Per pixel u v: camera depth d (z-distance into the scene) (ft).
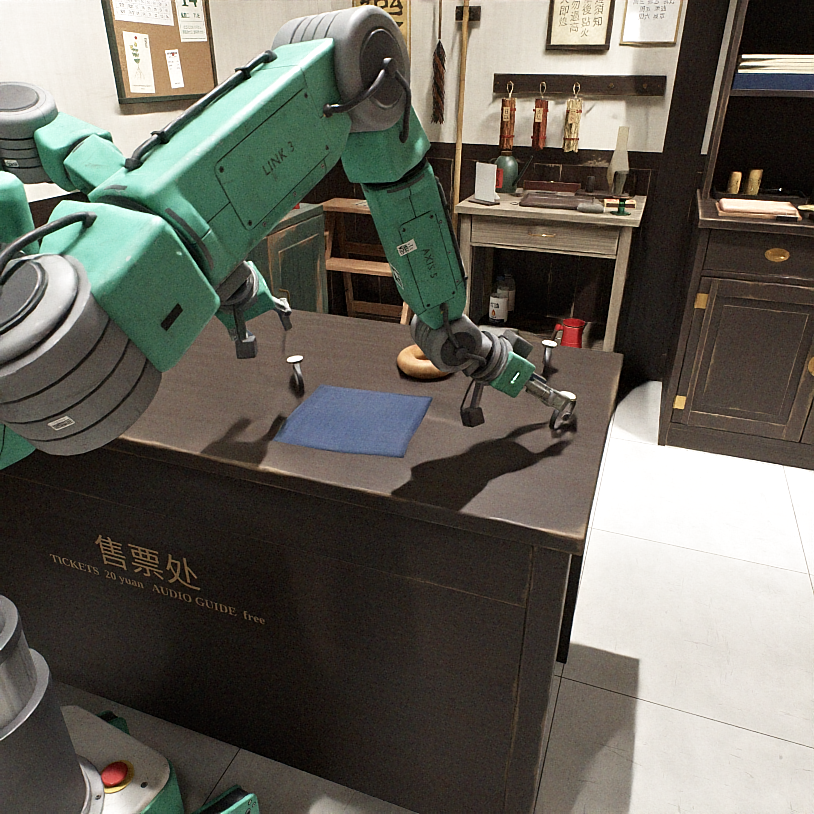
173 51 6.494
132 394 1.418
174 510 3.433
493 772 3.470
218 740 4.632
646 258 9.225
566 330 8.628
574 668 5.205
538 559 2.747
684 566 6.270
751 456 7.942
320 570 3.265
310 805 4.233
